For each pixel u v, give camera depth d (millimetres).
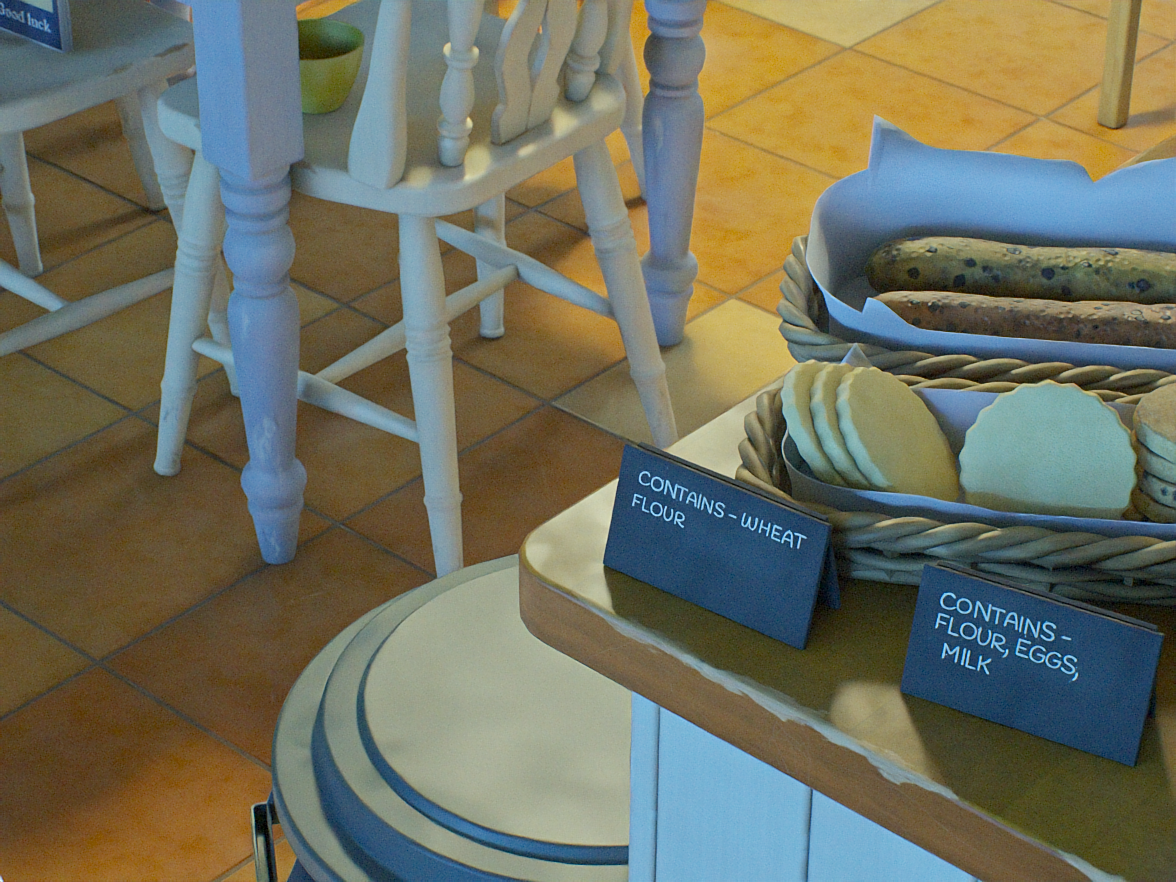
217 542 3056
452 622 2116
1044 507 1400
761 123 3905
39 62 3003
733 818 1465
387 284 3529
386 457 3198
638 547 1405
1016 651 1303
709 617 1385
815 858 1434
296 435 3235
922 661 1326
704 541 1382
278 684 2849
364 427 3250
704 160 3812
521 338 3418
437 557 2943
